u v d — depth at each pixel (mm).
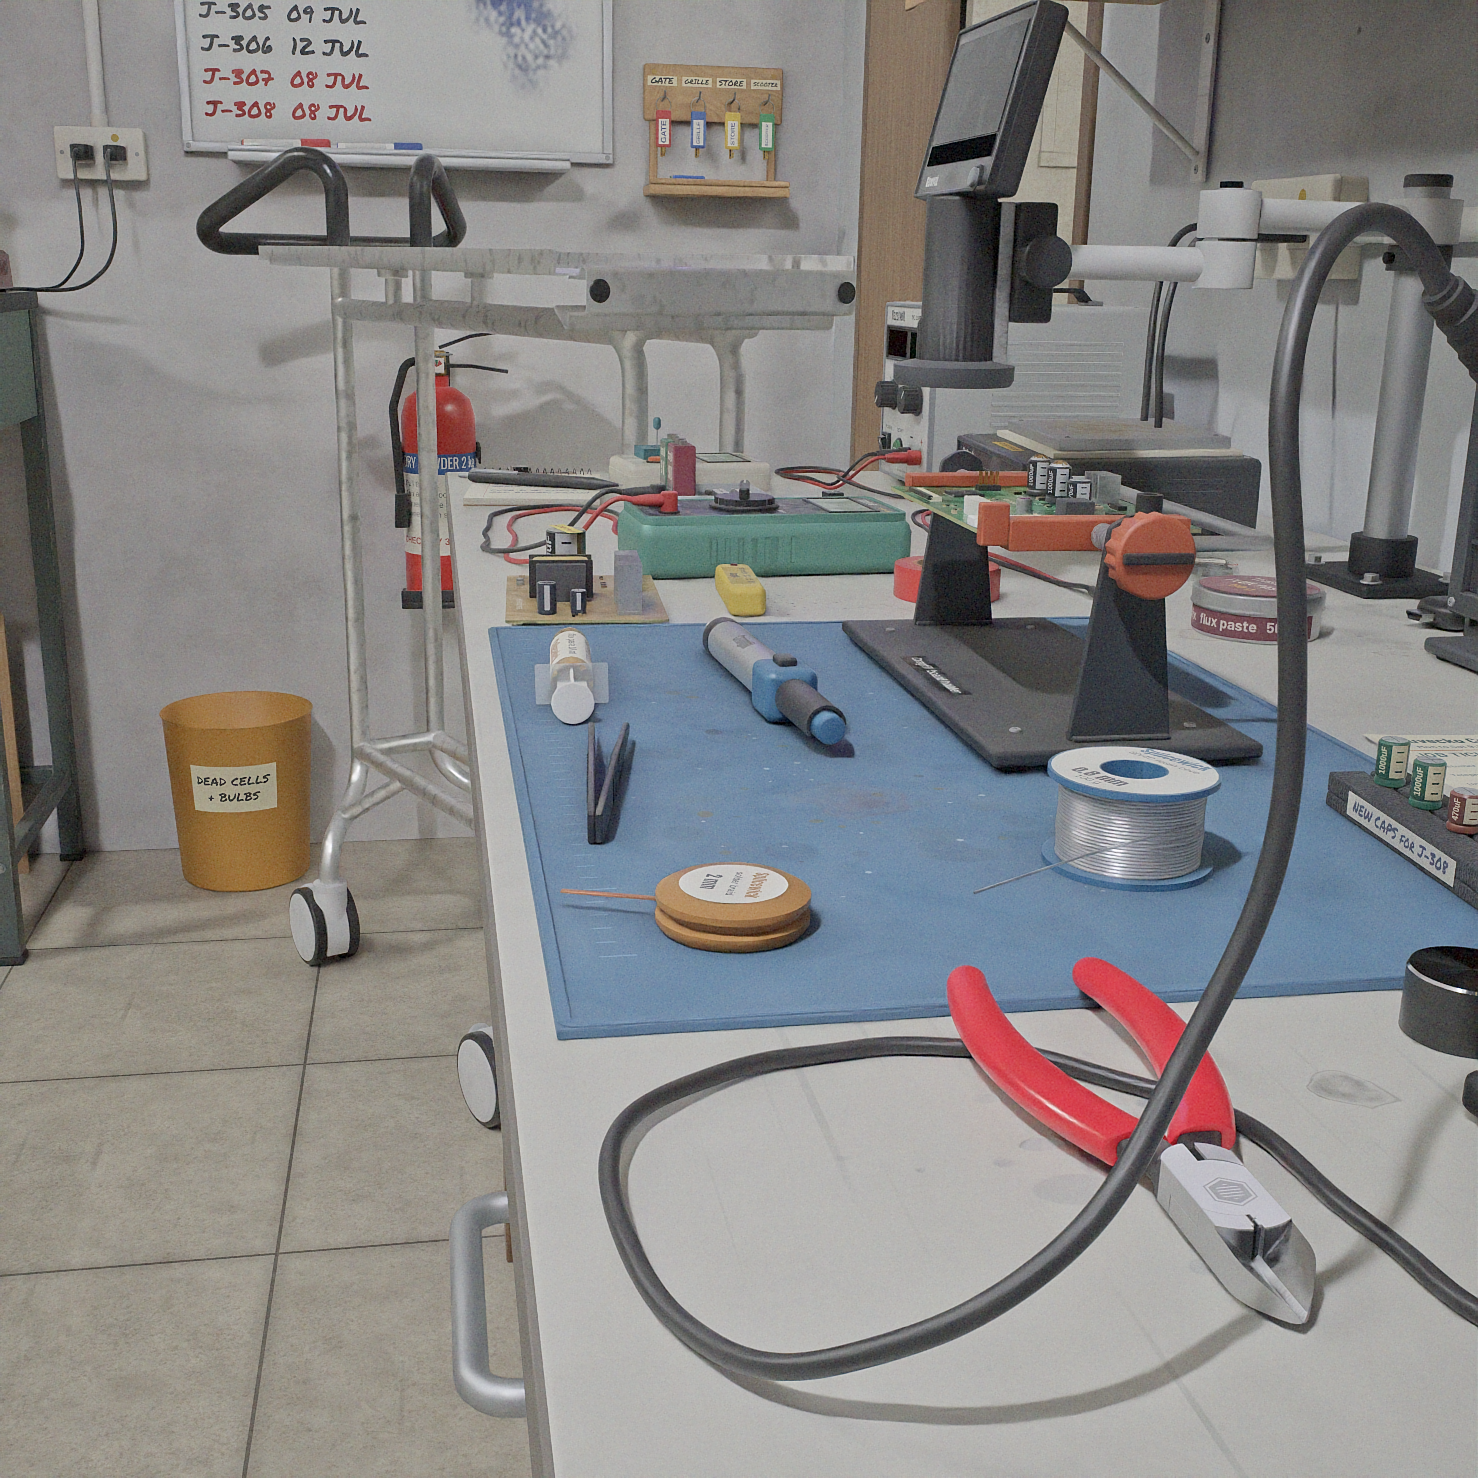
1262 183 1240
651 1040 405
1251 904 261
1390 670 800
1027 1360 289
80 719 2627
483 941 2364
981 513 631
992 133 843
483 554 1062
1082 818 507
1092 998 418
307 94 2433
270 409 2553
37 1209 1683
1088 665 618
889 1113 373
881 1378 284
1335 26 1187
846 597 949
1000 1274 314
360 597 2267
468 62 2459
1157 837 500
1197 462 1119
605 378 2628
